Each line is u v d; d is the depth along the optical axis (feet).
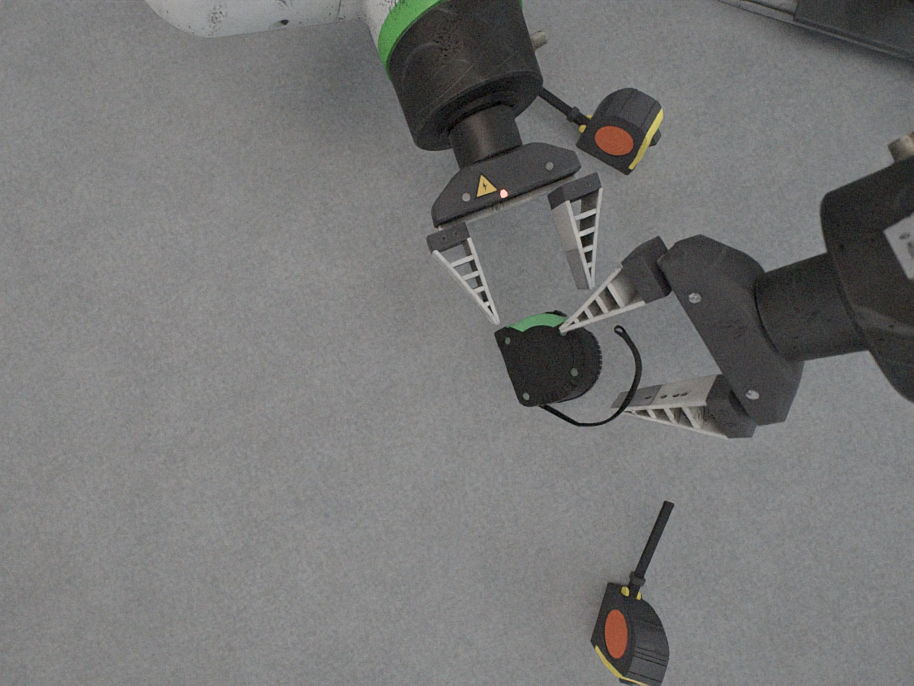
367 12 0.851
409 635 1.269
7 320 1.299
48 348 1.297
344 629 1.268
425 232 1.316
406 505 1.284
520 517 1.284
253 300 1.305
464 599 1.274
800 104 1.338
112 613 1.267
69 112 1.325
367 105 1.331
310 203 1.318
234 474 1.285
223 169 1.321
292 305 1.305
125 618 1.267
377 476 1.286
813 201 1.326
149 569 1.272
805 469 1.294
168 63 1.333
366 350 1.301
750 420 0.755
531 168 0.888
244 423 1.291
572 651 1.269
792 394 0.644
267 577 1.273
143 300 1.304
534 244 1.316
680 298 0.678
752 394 0.677
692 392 0.811
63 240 1.310
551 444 1.293
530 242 1.317
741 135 1.333
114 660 1.262
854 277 0.462
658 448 1.294
